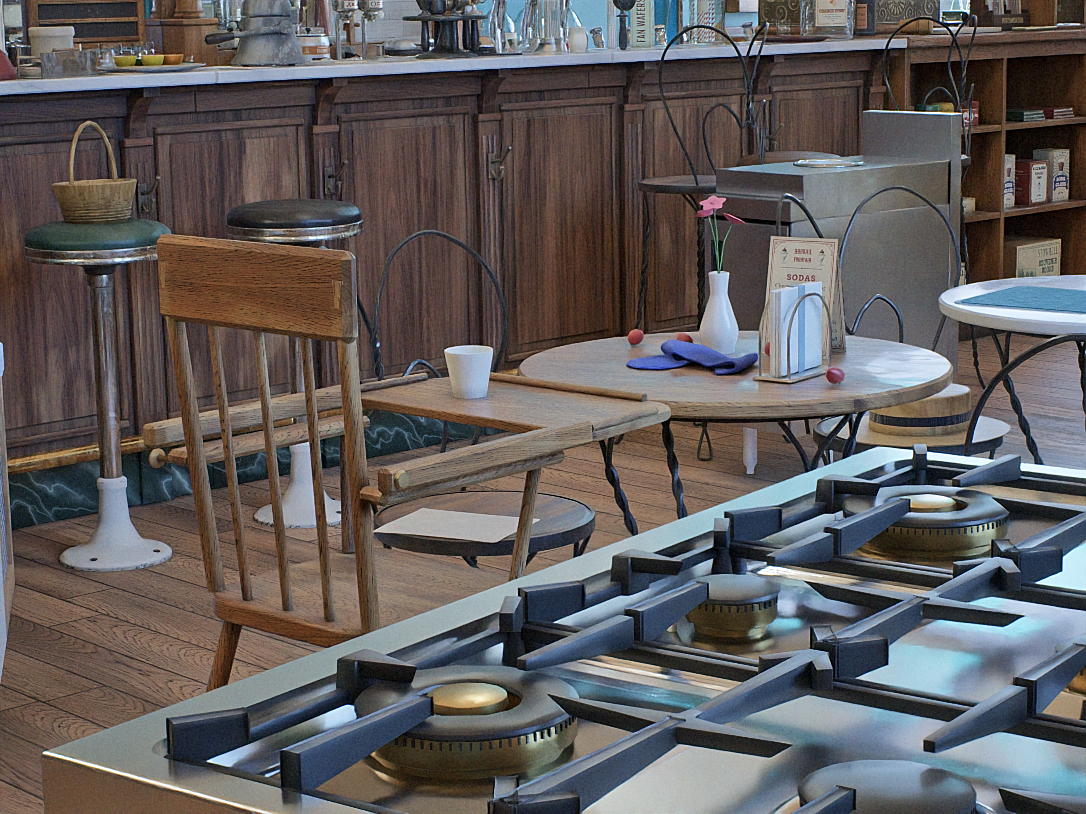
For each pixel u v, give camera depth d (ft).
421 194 20.418
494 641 4.915
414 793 4.154
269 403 8.362
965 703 4.375
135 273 18.354
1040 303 12.017
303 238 17.213
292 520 17.780
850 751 4.352
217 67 19.223
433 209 20.539
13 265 17.604
